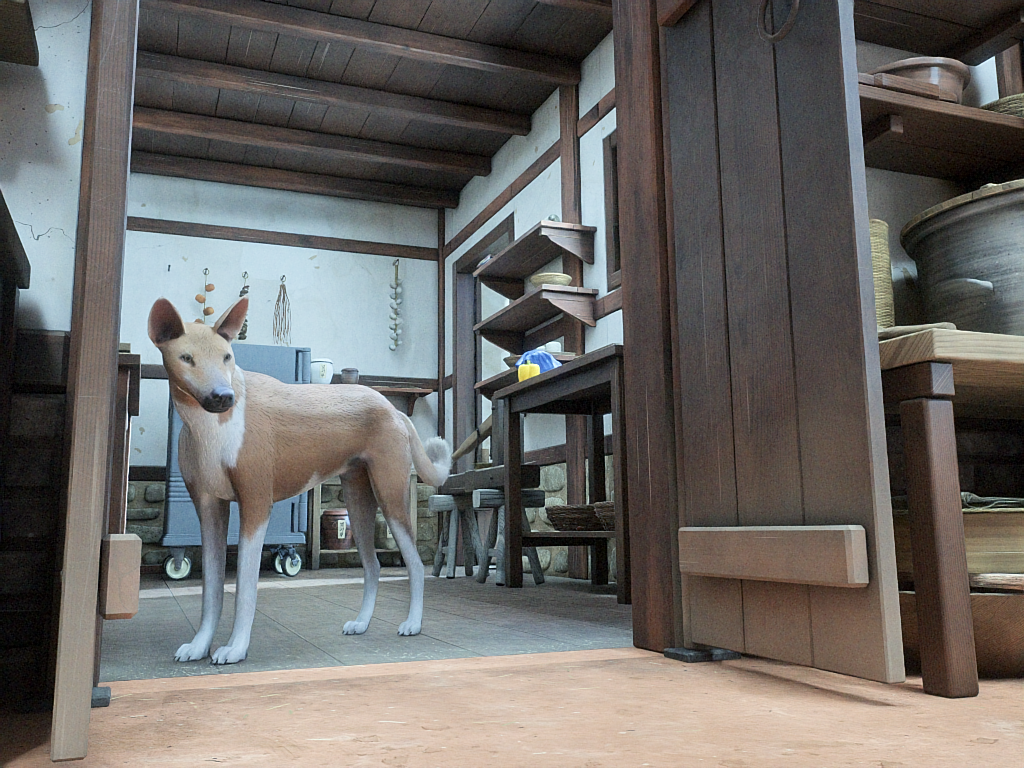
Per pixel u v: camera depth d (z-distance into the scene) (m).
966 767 0.885
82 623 0.849
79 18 1.472
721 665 1.551
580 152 4.521
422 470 2.259
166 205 5.932
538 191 4.991
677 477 1.698
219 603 1.741
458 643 1.893
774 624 1.402
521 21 4.189
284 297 6.024
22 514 1.323
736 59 1.571
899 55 2.143
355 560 5.996
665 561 1.704
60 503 1.299
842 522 1.268
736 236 1.546
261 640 1.990
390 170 5.898
